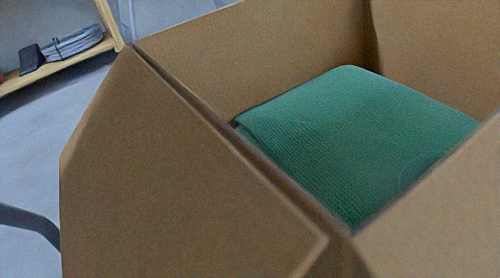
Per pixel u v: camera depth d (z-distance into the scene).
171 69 0.446
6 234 0.631
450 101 0.514
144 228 0.178
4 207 0.309
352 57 0.635
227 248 0.126
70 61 1.343
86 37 1.400
